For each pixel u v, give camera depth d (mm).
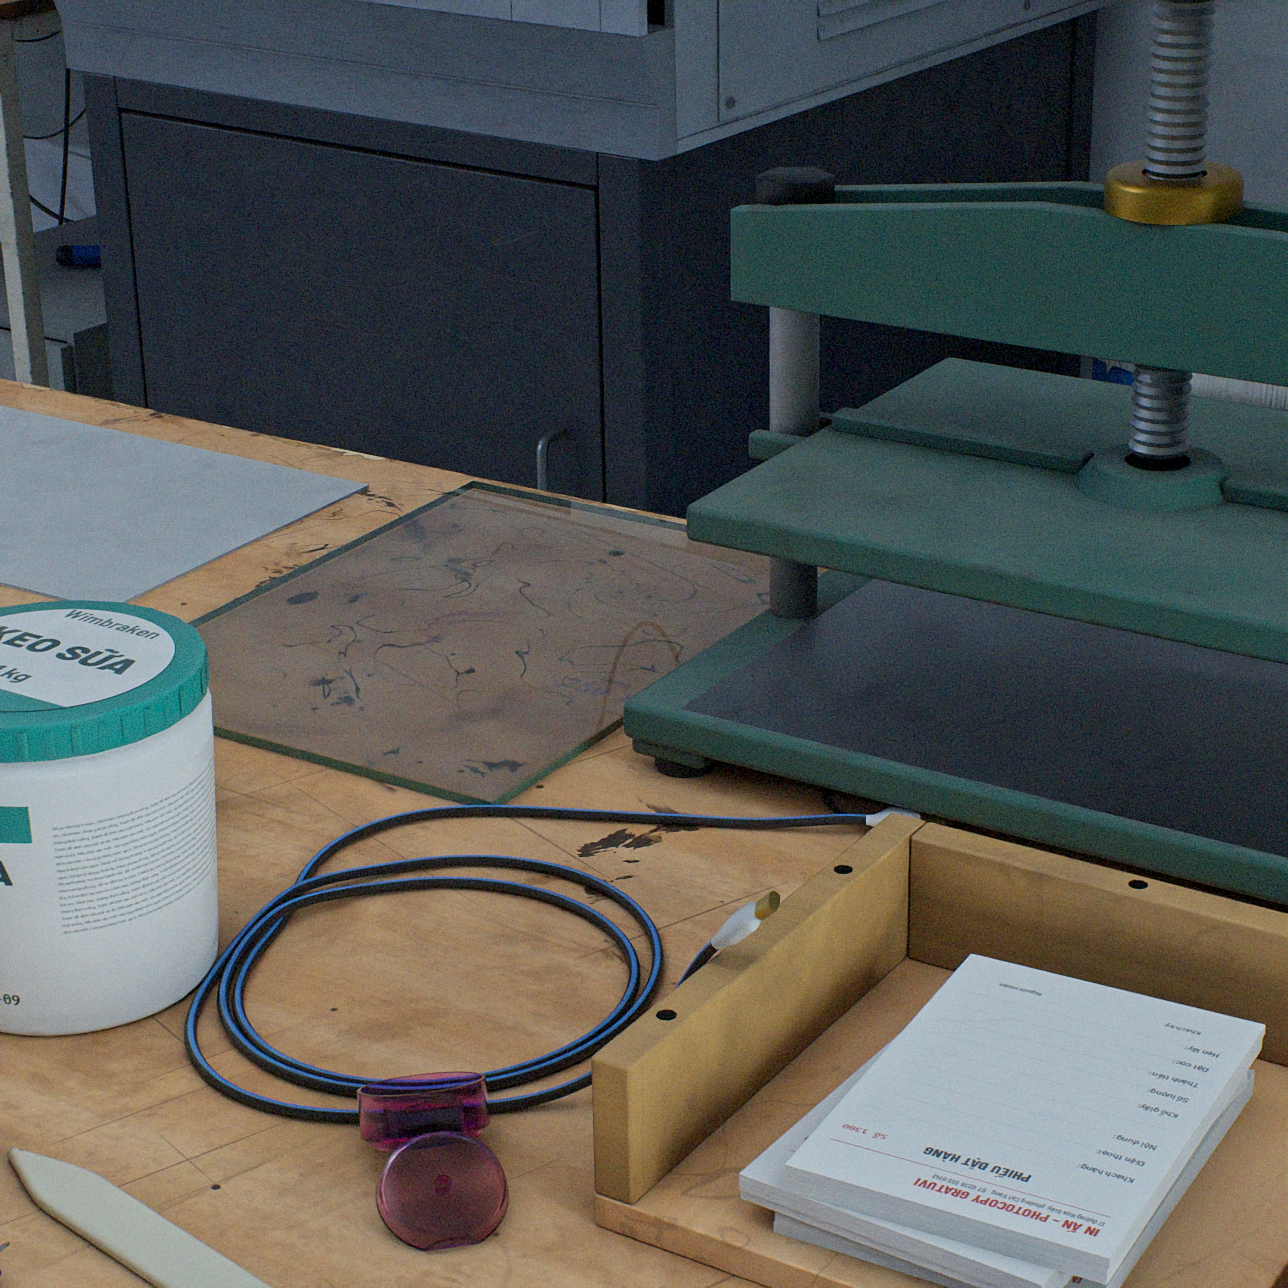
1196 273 1112
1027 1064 923
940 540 1123
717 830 1171
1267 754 1149
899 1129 889
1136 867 1135
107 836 1000
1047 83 2927
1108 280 1133
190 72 2652
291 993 1055
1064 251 1139
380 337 2617
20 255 3017
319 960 1077
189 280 2743
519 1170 944
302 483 1568
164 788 1010
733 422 2584
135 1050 1020
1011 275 1156
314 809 1196
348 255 2608
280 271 2666
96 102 2740
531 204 2460
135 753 997
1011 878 1008
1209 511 1147
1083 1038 937
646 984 1048
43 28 2979
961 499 1166
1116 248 1127
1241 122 3006
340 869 1145
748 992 942
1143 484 1152
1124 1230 838
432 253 2546
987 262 1160
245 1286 880
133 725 992
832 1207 867
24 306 3036
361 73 2527
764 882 1128
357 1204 928
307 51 2555
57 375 3157
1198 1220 891
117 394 2857
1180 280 1116
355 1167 948
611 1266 894
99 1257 905
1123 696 1204
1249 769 1136
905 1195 856
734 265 1227
